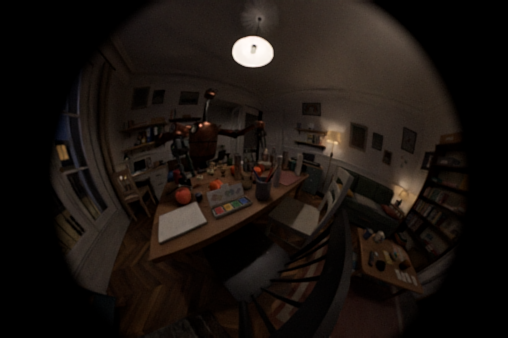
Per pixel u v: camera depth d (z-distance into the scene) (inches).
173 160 45.61
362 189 40.05
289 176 30.61
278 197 18.24
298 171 32.08
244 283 9.02
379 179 30.15
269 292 5.33
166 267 10.43
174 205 11.34
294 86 54.90
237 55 10.09
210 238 8.42
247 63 14.89
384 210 17.55
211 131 31.90
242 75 44.19
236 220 11.74
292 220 26.50
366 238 11.48
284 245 33.14
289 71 34.04
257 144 128.32
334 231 6.22
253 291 7.57
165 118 34.31
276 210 31.18
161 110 27.57
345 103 35.59
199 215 10.62
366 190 37.09
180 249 5.33
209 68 26.01
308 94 57.20
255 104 96.51
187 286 8.82
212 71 30.72
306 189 80.91
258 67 33.67
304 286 13.62
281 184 24.35
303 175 34.17
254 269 12.22
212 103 98.94
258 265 13.17
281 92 71.68
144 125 18.47
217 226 10.14
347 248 2.82
